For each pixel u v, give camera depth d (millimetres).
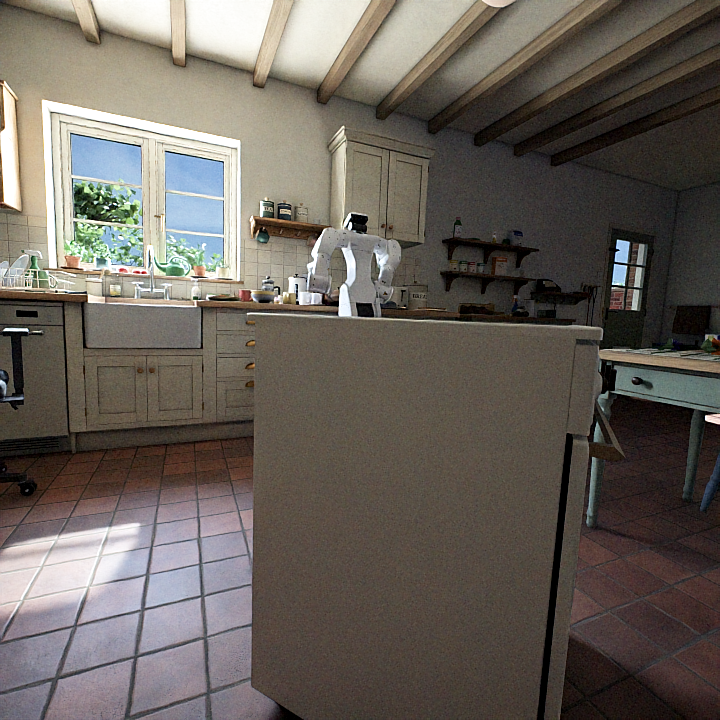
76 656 941
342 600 708
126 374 2271
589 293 4505
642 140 3680
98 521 1533
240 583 1215
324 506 710
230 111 2840
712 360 1261
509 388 543
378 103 3219
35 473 1943
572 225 4334
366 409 653
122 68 2557
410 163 3127
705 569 1378
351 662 709
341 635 715
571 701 877
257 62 2689
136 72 2590
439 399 592
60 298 2065
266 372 750
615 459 530
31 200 2452
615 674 949
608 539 1547
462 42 2343
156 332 2284
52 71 2419
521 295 4158
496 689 586
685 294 4942
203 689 872
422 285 3315
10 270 2184
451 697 621
